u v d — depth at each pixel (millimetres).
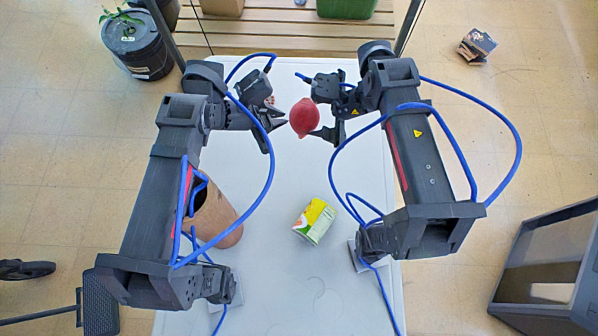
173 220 396
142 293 400
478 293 1470
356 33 1739
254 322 757
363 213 855
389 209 859
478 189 1657
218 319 760
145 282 404
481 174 1688
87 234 1577
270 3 1824
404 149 424
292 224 844
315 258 812
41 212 1619
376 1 1654
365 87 531
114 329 1298
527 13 2111
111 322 1308
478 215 372
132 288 401
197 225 562
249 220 849
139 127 1800
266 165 908
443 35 2043
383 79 469
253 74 539
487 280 1491
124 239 374
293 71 1030
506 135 1774
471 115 1822
